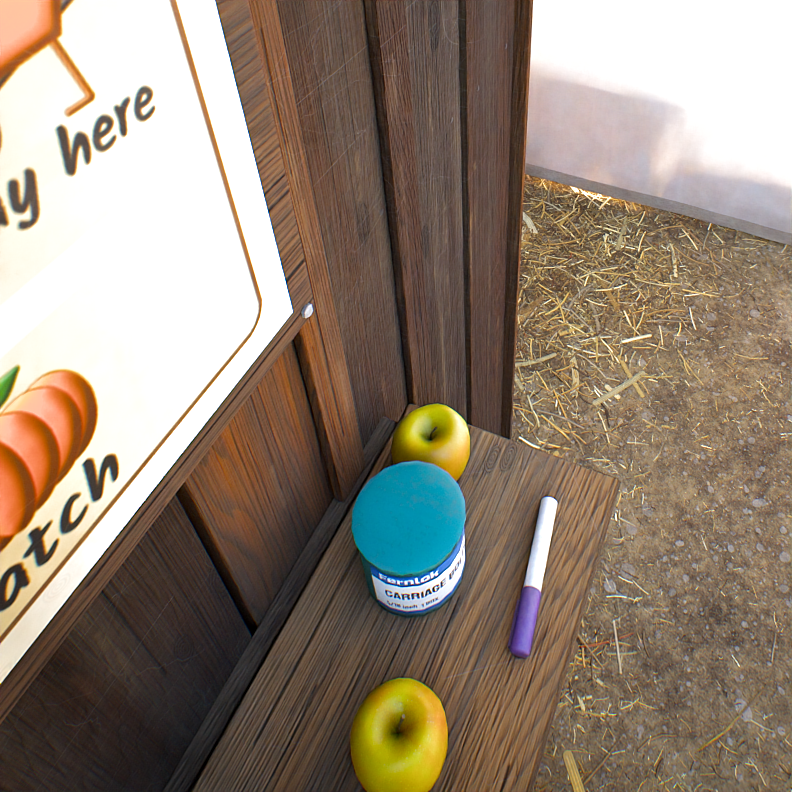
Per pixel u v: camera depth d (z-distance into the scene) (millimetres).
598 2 2172
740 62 2129
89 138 297
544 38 2307
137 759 517
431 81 706
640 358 2104
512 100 964
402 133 641
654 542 1716
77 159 294
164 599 498
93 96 294
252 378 463
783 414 1984
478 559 688
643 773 1391
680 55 2181
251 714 591
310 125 518
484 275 1048
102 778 483
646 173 2487
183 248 369
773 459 1885
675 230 2505
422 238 791
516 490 739
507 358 1315
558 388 2019
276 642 630
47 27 267
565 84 2385
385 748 523
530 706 603
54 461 324
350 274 640
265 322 459
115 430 355
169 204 351
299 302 495
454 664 623
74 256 305
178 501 485
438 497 628
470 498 731
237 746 576
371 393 758
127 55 305
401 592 612
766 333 2188
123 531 381
